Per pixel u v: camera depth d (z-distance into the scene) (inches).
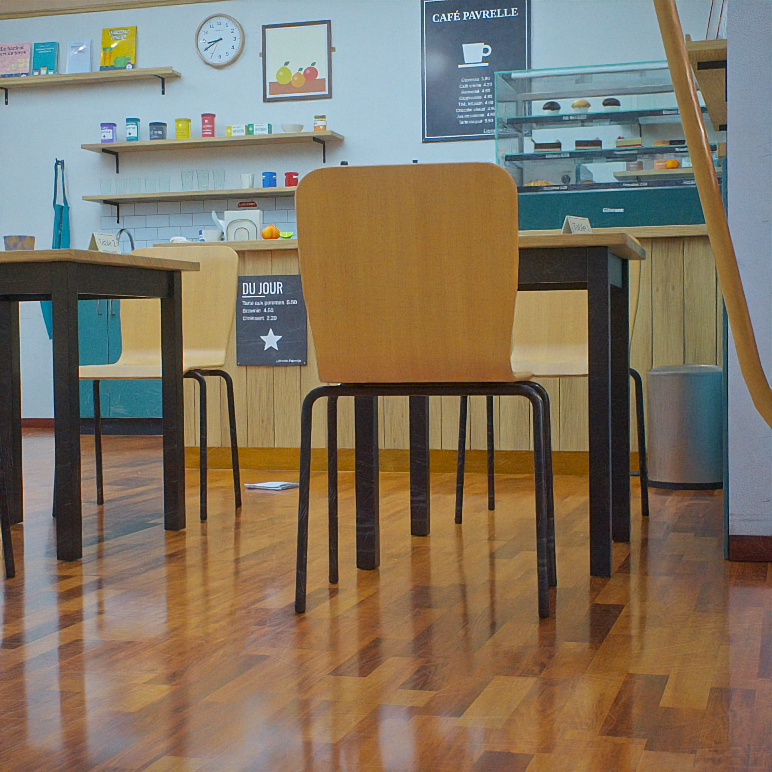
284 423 214.26
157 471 215.41
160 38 318.11
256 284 214.47
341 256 96.75
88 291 131.19
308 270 97.39
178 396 147.19
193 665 86.43
